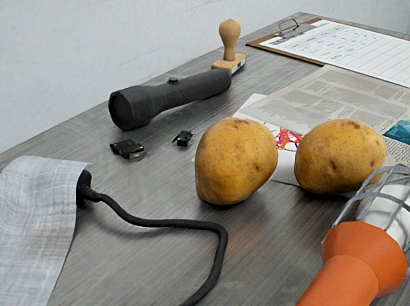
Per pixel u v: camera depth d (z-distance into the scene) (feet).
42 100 2.016
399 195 1.322
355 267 1.128
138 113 1.972
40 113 2.028
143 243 1.473
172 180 1.749
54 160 1.700
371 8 4.840
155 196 1.670
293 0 3.480
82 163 1.670
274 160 1.593
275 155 1.598
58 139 1.986
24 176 1.628
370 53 2.801
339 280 1.097
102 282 1.336
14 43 1.827
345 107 2.229
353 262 1.141
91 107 2.251
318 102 2.268
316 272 1.370
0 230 1.480
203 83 2.209
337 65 2.629
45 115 2.052
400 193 1.329
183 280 1.347
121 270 1.376
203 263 1.403
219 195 1.549
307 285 1.328
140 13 2.321
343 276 1.107
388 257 1.157
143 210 1.606
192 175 1.775
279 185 1.725
